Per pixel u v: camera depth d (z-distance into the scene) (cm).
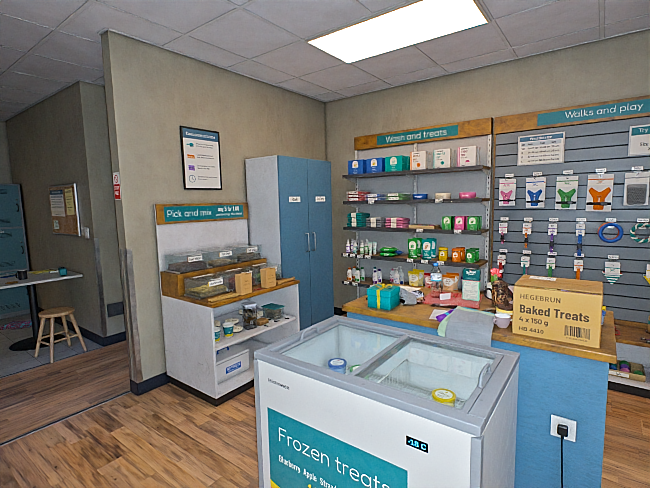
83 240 390.7
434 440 106.6
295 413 140.5
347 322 188.4
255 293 285.1
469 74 350.4
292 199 347.3
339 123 444.4
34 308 395.6
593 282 151.8
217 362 278.5
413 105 386.6
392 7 234.0
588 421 139.8
